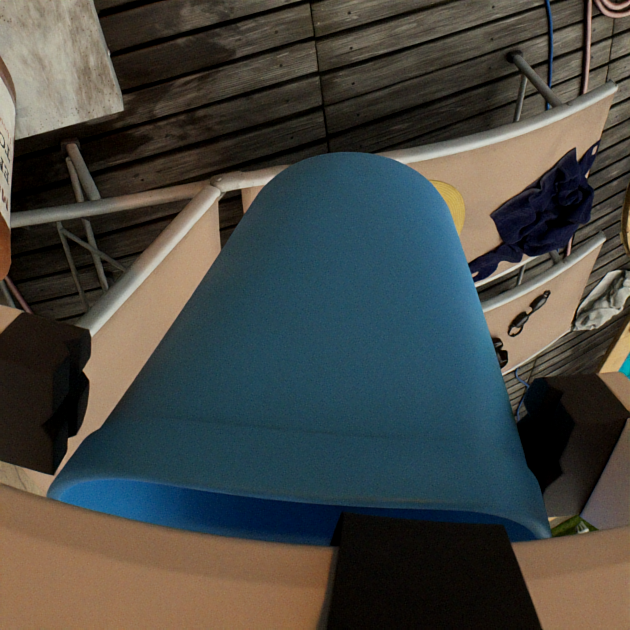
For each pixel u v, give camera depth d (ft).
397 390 0.231
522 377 9.460
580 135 5.124
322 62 5.266
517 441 0.219
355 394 0.230
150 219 5.554
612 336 10.071
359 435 0.206
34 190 5.163
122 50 4.833
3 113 1.360
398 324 0.275
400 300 0.295
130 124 5.064
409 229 0.367
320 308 0.290
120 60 4.796
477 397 0.231
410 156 4.487
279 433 0.206
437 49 5.524
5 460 0.225
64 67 1.589
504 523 0.224
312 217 0.380
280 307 0.292
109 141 5.085
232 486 0.181
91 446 0.213
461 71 5.716
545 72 6.038
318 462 0.191
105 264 5.673
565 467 0.209
